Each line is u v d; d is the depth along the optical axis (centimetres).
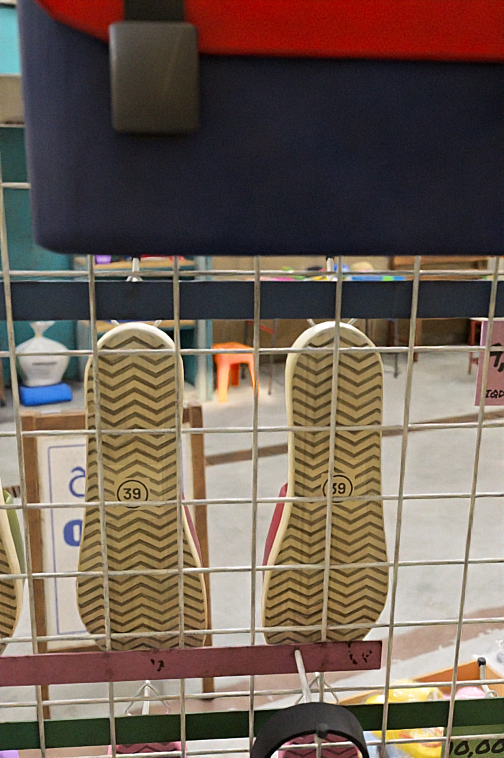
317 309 45.1
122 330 46.9
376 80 30.7
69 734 51.8
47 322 477.7
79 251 32.1
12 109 37.8
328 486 47.8
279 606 52.8
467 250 33.1
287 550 51.6
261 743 44.3
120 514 49.8
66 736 51.8
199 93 30.4
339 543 51.8
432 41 30.0
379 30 29.8
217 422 451.0
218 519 324.1
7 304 42.8
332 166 31.6
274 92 30.5
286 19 29.4
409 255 33.1
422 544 303.9
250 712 51.9
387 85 30.7
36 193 31.7
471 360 562.2
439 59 30.3
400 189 32.1
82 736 51.9
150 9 28.6
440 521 324.3
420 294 45.4
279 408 479.4
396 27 29.8
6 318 43.7
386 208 32.3
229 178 31.4
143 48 28.2
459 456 400.1
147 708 53.4
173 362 47.3
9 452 399.2
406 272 44.7
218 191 31.5
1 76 37.3
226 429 46.4
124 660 49.6
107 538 50.2
